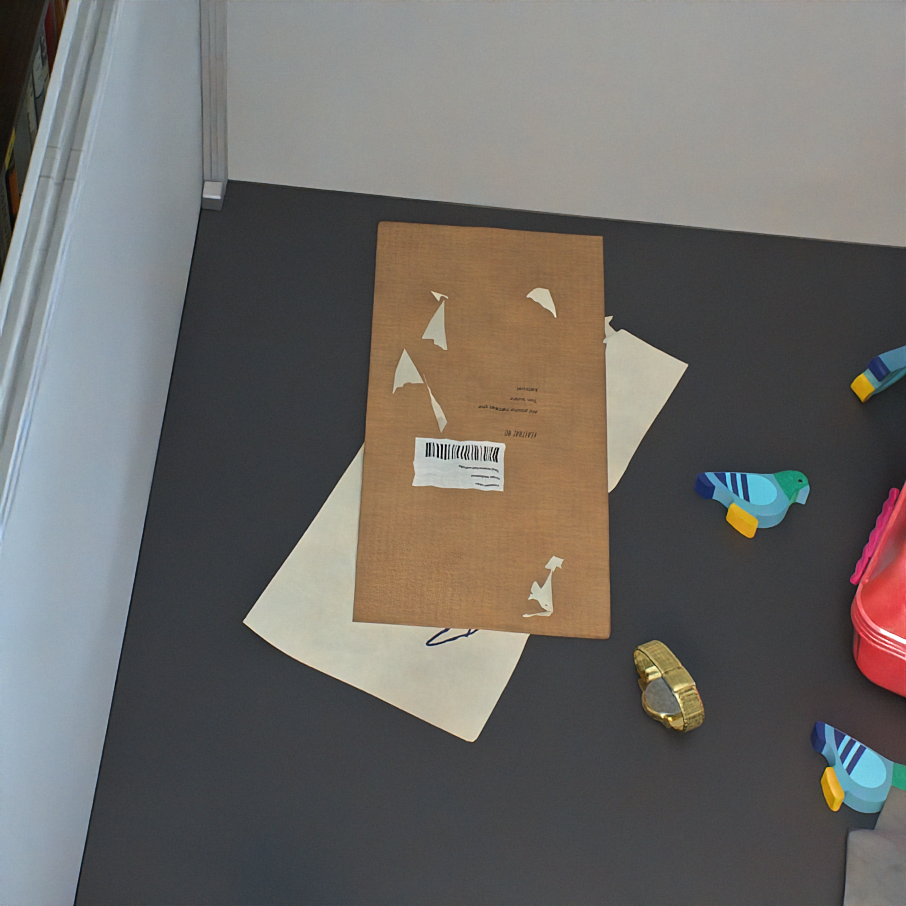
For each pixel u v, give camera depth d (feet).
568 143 6.462
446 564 5.862
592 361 6.333
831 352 6.447
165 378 6.052
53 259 3.640
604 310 6.456
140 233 5.203
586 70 6.236
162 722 5.519
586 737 5.593
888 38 6.087
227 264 6.459
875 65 6.165
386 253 6.522
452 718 5.592
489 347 6.325
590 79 6.262
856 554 6.012
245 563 5.827
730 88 6.260
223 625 5.705
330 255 6.515
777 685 5.736
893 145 6.399
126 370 5.182
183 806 5.384
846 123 6.341
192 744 5.489
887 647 5.455
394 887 5.300
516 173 6.571
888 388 6.381
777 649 5.803
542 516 5.984
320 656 5.670
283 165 6.602
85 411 4.571
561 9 6.068
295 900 5.259
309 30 6.180
